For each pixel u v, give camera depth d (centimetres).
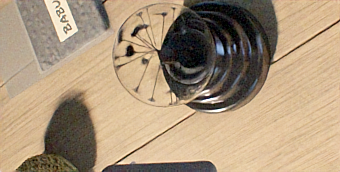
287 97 45.4
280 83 45.7
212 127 48.7
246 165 47.2
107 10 53.8
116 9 53.3
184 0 49.8
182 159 50.2
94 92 54.7
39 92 58.2
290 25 45.2
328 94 43.8
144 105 52.0
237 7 45.6
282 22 45.5
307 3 44.5
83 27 54.2
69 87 56.2
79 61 55.6
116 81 53.5
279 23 45.6
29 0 57.5
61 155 56.9
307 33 44.5
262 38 45.0
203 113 49.1
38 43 57.0
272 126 46.1
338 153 43.5
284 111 45.5
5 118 60.6
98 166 54.7
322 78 44.0
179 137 50.3
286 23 45.3
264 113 46.4
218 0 48.2
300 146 45.0
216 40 42.6
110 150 54.0
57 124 57.1
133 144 52.7
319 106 44.2
